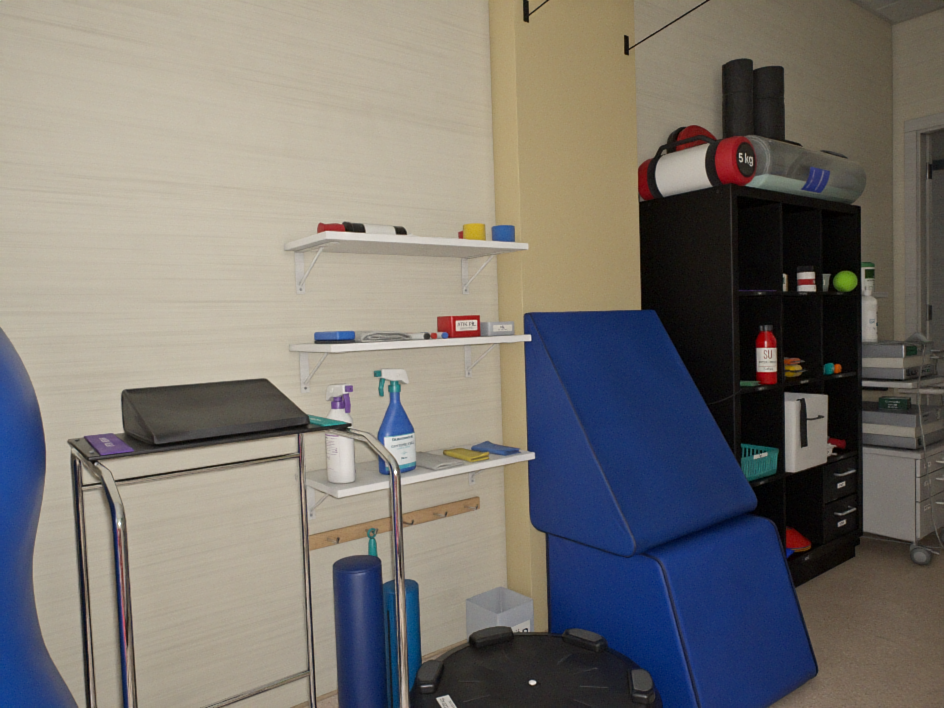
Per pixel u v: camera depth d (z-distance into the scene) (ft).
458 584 6.883
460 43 6.783
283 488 5.736
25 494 2.812
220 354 5.398
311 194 5.844
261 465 5.617
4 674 2.683
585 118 7.334
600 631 6.347
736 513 6.620
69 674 4.796
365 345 5.252
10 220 4.541
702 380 7.845
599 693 5.087
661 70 8.739
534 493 6.560
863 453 9.672
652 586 5.782
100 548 4.902
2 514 2.650
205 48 5.288
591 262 7.431
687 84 9.082
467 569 6.950
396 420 5.640
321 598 5.966
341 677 5.345
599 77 7.458
